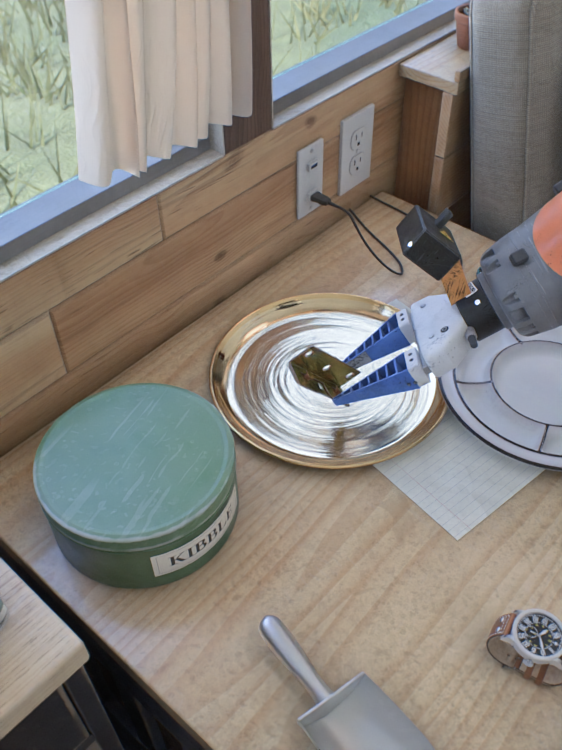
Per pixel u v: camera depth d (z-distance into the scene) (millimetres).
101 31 622
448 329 742
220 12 722
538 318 717
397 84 1080
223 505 708
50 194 787
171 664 662
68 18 621
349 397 787
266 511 773
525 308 712
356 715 624
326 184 1063
